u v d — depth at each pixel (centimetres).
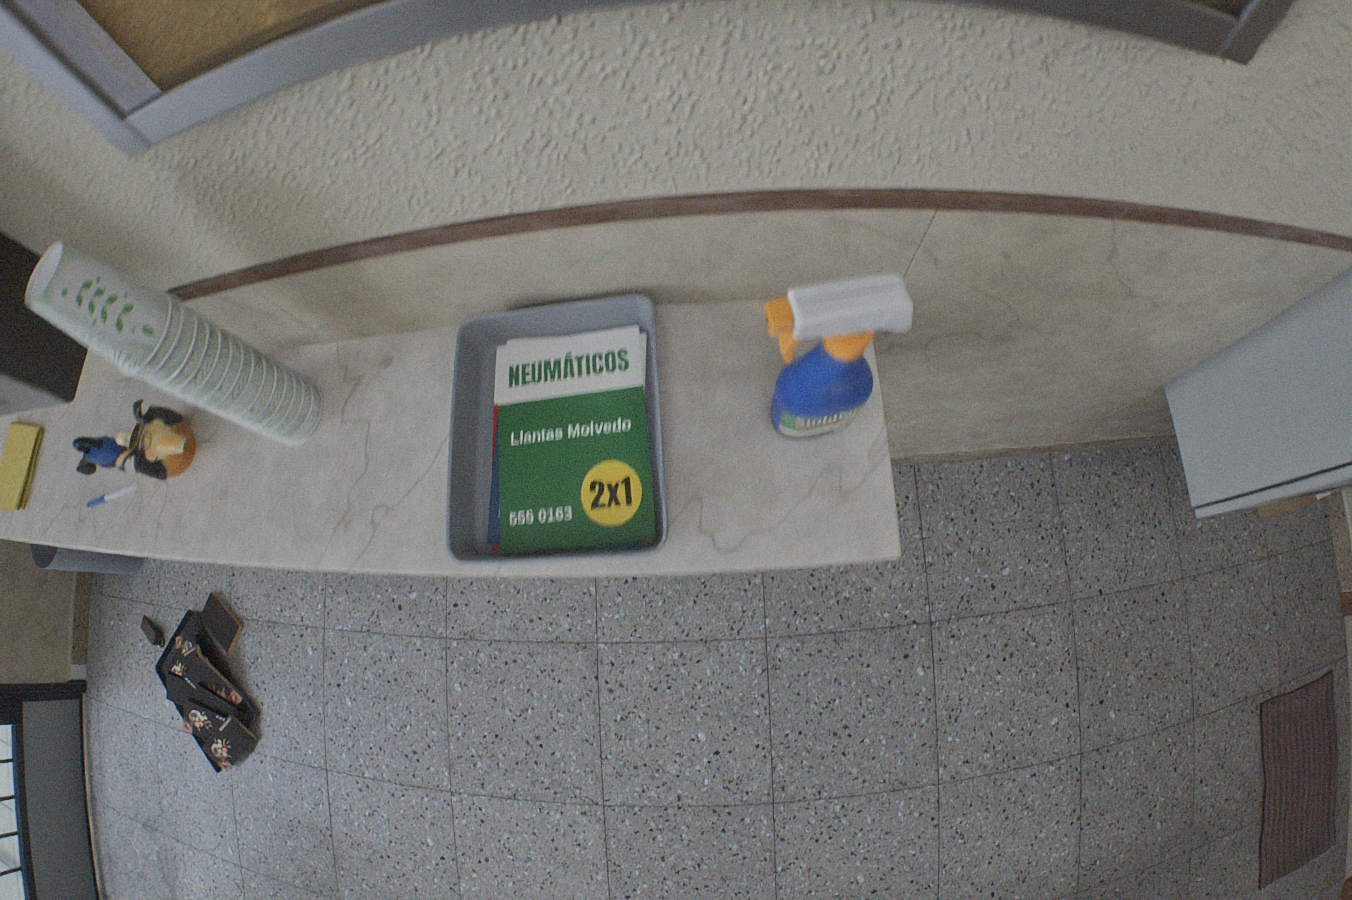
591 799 114.1
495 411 53.6
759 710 118.6
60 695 112.4
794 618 124.4
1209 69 24.1
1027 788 107.2
